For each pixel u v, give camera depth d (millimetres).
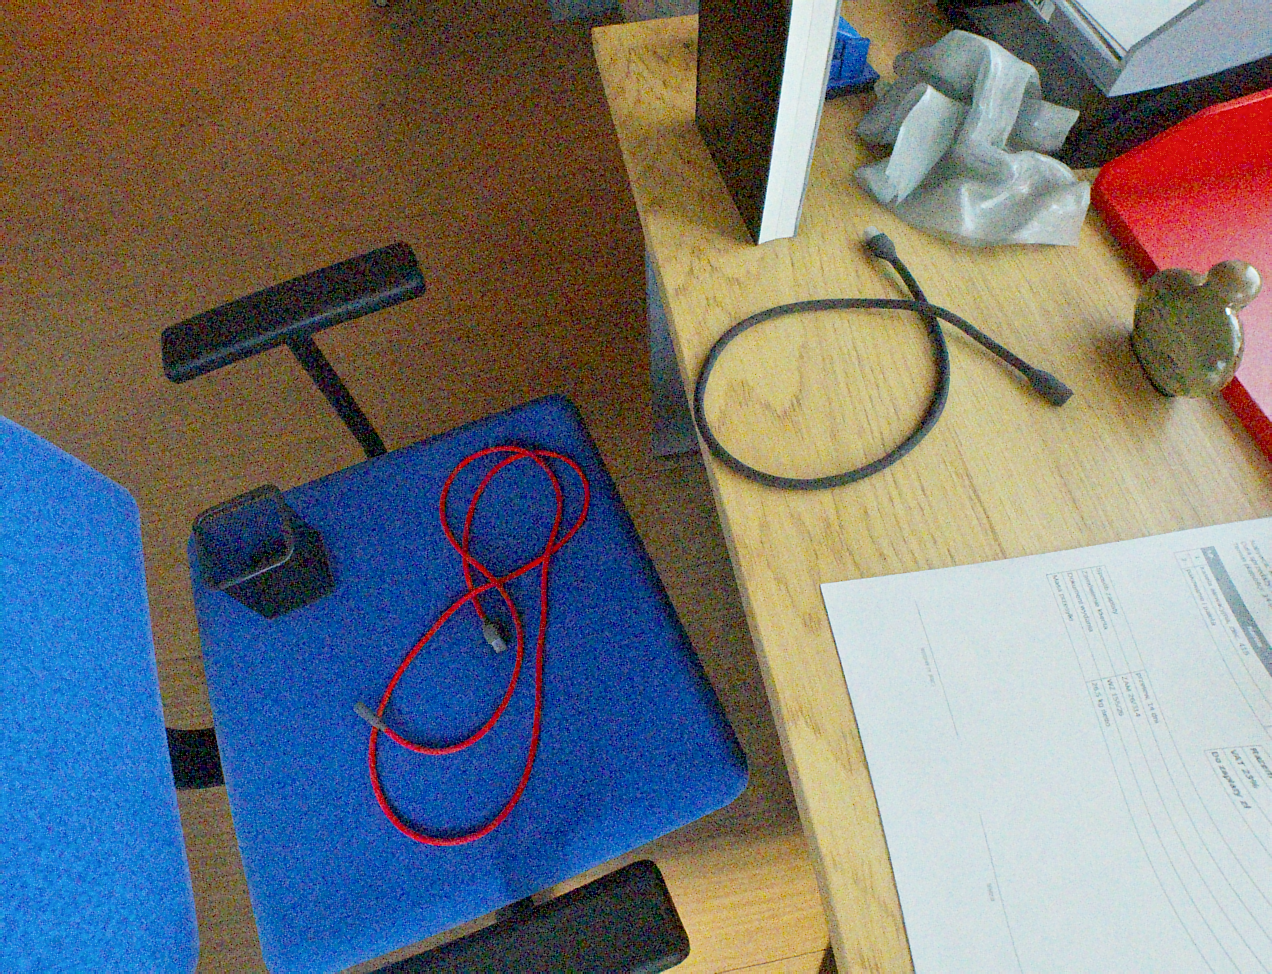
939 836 322
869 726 347
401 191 1654
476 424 775
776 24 369
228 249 1600
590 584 679
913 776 335
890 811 329
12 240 1673
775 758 1043
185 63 2013
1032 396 432
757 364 452
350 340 1450
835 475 406
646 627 657
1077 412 425
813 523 399
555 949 381
